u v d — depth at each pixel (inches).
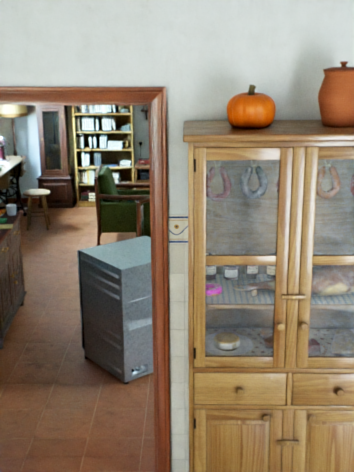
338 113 114.26
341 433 124.95
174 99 126.34
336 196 129.91
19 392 187.79
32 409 179.33
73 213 371.58
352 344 127.86
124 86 125.79
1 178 331.19
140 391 187.54
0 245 210.58
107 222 307.34
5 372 198.79
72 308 243.92
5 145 352.59
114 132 371.48
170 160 129.57
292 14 121.97
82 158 377.51
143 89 125.00
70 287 263.99
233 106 114.23
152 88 124.92
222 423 124.90
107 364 195.71
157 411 144.34
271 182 129.27
